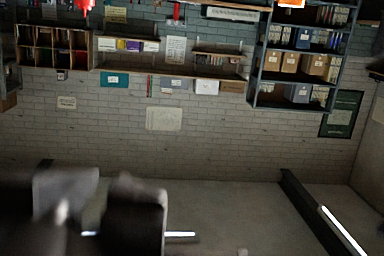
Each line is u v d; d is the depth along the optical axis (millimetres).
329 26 3526
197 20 3345
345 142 4087
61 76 3163
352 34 3288
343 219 3500
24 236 117
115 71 3148
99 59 3364
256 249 2888
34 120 3501
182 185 3825
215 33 3413
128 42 3119
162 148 3803
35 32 3014
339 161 4178
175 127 3726
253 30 3452
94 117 3571
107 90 3484
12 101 3208
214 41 3446
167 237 2842
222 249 2840
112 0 3183
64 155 3682
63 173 188
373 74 3669
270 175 4122
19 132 3525
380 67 3785
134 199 151
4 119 3456
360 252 2578
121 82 3223
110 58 3369
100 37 3022
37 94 3407
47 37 3215
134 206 152
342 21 3325
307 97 3498
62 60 3308
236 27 3420
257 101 3676
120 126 3647
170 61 3456
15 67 3285
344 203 3829
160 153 3822
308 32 3247
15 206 154
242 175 4073
